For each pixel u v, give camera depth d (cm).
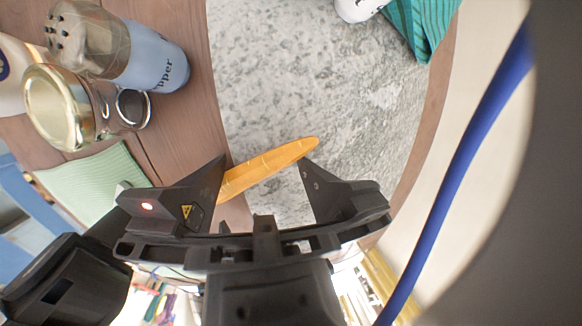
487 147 21.3
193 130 9.9
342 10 6.8
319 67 9.9
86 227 9.6
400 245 63.0
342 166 16.0
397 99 13.2
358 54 9.8
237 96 9.6
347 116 12.9
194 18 5.7
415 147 19.0
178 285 27.3
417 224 52.4
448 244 34.1
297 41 8.4
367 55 10.0
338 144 14.3
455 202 33.4
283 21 7.4
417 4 7.1
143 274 120.7
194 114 9.3
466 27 16.0
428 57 10.2
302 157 11.9
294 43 8.5
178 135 9.7
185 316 154.9
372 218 6.2
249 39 7.6
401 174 21.4
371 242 38.2
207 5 5.4
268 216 5.6
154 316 88.8
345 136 14.0
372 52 9.9
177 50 5.4
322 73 10.2
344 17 7.5
